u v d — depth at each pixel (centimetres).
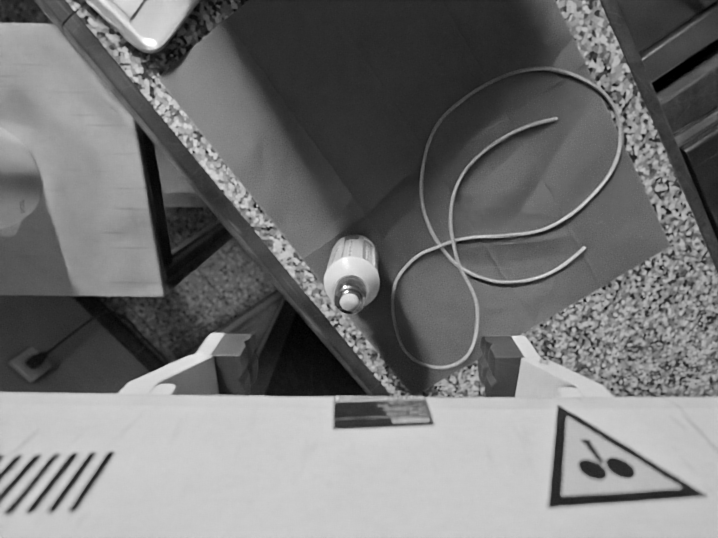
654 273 45.6
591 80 38.7
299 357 118.4
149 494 6.9
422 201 42.2
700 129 42.8
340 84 38.7
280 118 39.7
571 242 44.2
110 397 9.4
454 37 37.4
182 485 7.1
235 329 144.2
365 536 6.3
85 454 7.7
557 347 48.7
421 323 47.4
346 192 42.1
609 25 37.2
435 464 7.7
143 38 37.0
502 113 39.7
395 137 40.4
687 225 43.8
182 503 6.8
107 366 147.7
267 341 107.9
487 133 40.3
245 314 156.1
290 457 7.8
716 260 45.1
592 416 8.9
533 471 7.5
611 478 7.3
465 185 42.0
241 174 41.5
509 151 40.9
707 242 44.4
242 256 155.1
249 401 9.4
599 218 43.3
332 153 40.9
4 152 55.7
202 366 12.4
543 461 7.7
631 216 43.3
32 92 56.1
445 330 47.6
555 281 45.8
